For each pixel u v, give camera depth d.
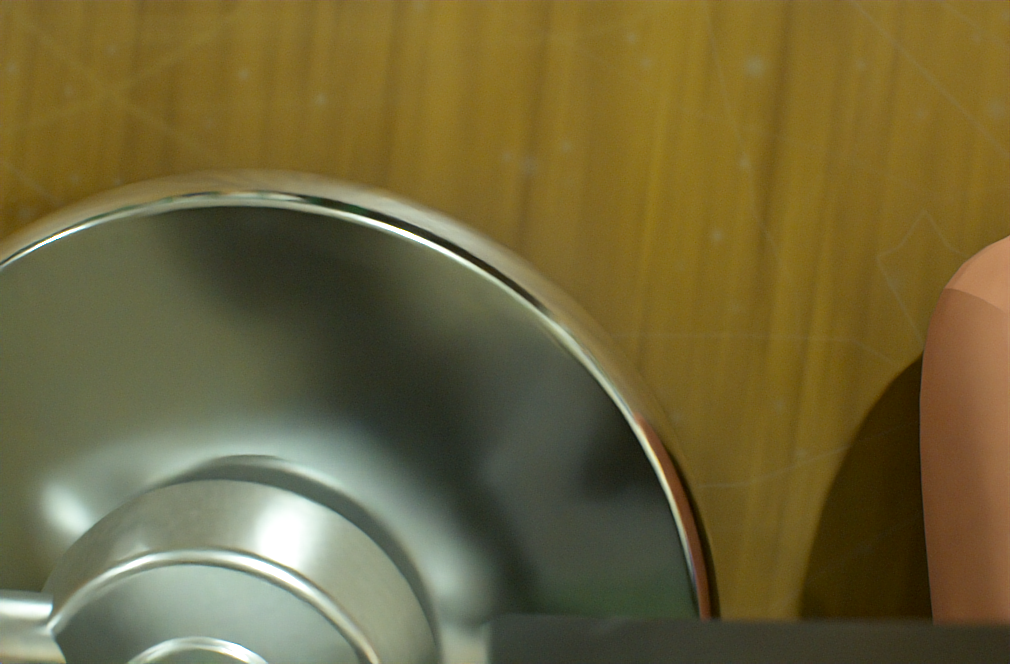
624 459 0.106
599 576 0.106
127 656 0.091
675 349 0.123
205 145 0.120
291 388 0.105
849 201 0.122
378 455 0.105
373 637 0.093
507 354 0.105
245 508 0.097
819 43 0.121
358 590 0.095
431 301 0.105
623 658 0.059
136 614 0.091
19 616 0.090
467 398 0.105
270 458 0.105
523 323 0.105
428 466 0.106
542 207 0.121
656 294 0.122
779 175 0.121
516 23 0.120
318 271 0.104
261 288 0.104
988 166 0.122
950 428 0.106
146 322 0.104
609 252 0.122
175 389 0.105
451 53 0.120
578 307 0.109
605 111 0.121
